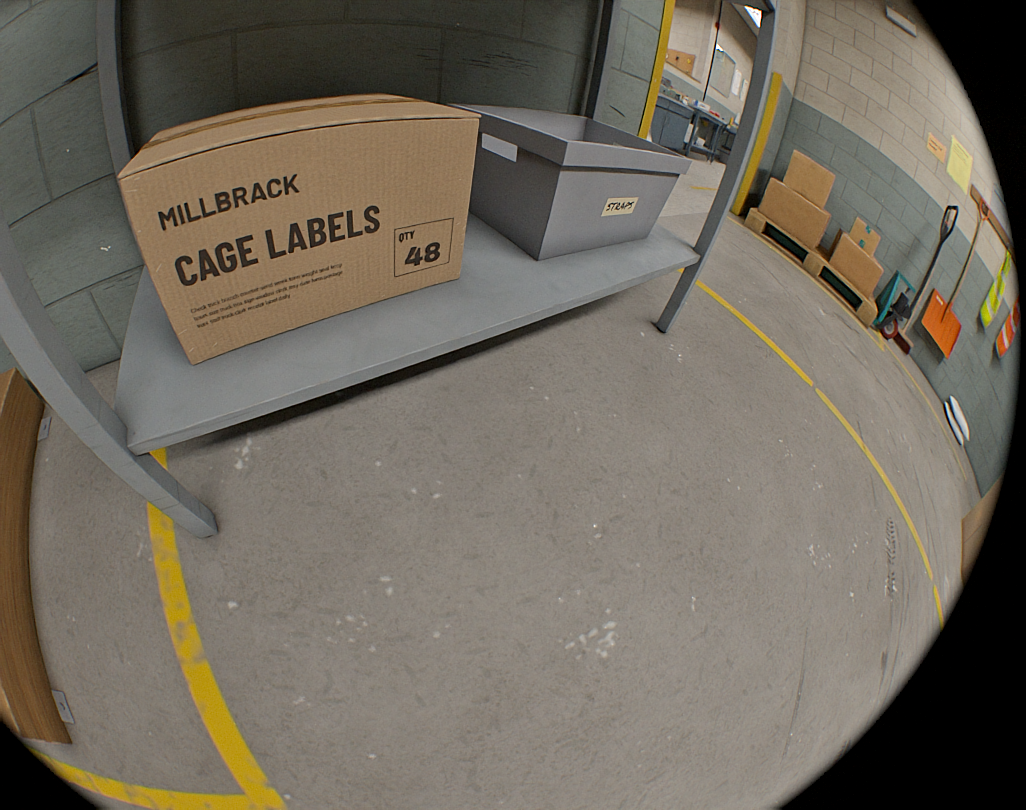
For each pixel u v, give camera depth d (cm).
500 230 60.2
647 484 52.1
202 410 29.9
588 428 60.7
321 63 49.5
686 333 84.2
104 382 56.4
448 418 60.8
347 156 30.0
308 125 26.1
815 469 50.5
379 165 32.4
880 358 90.2
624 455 56.5
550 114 66.7
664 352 77.6
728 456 55.6
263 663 28.7
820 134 137.4
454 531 46.2
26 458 35.4
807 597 29.1
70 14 16.1
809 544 37.4
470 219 64.1
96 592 27.2
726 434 59.7
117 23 22.6
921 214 67.5
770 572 35.9
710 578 38.1
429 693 28.9
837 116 113.9
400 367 38.6
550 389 67.1
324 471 51.3
